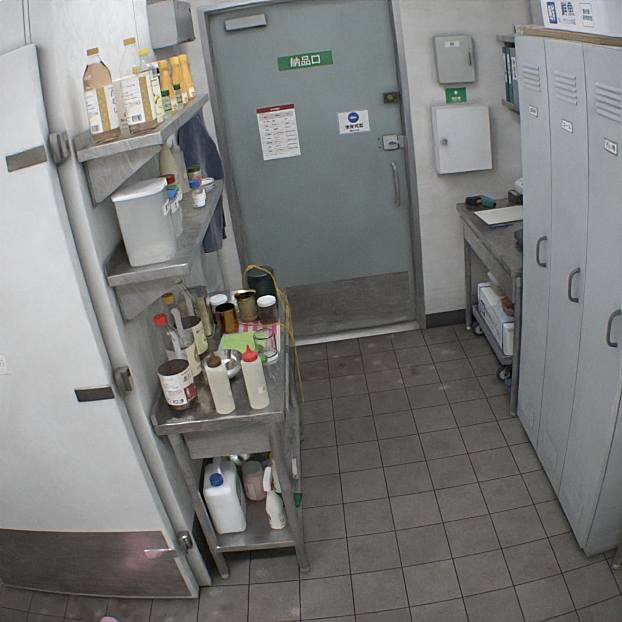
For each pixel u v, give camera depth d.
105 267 1.582
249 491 2.285
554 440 2.250
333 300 3.747
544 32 1.785
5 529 1.926
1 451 1.748
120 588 2.073
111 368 1.675
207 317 2.262
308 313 3.779
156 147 1.497
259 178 3.381
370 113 3.241
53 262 1.467
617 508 1.886
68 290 1.505
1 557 2.012
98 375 1.627
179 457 1.900
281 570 2.217
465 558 2.143
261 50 3.051
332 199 3.459
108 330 1.648
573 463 2.046
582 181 1.696
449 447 2.745
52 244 1.445
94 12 1.575
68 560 1.997
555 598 1.870
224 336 2.271
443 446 2.758
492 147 3.253
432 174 3.314
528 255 2.335
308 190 3.428
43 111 1.326
